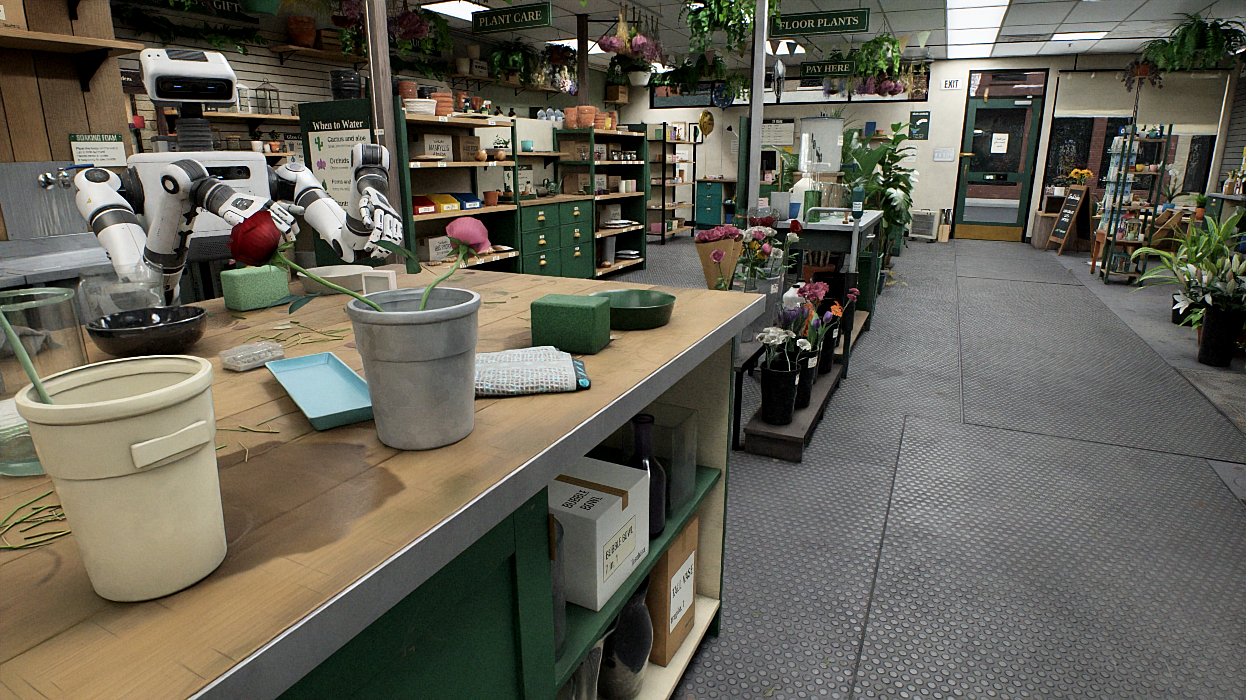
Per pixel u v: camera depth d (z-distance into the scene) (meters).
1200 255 4.665
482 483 0.609
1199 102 8.624
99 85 2.553
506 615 0.728
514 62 8.050
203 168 1.213
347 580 0.465
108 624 0.413
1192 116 8.697
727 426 1.526
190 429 0.430
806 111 10.958
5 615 0.417
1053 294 6.066
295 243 6.445
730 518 2.266
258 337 1.119
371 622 0.479
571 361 0.919
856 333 4.138
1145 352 4.191
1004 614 1.751
